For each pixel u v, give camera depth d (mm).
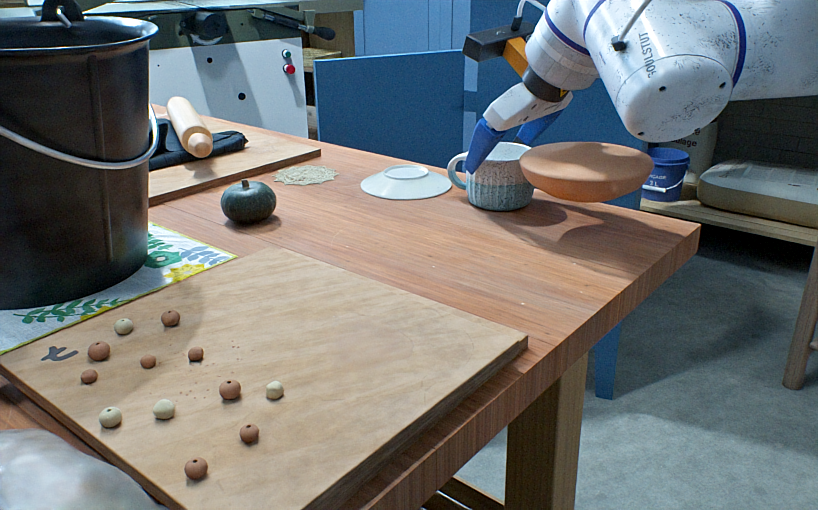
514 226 934
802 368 1845
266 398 550
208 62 2752
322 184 1110
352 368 585
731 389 1874
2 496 504
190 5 2682
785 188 2453
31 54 630
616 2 722
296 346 618
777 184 2480
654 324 2182
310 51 4275
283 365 591
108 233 763
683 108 681
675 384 1896
